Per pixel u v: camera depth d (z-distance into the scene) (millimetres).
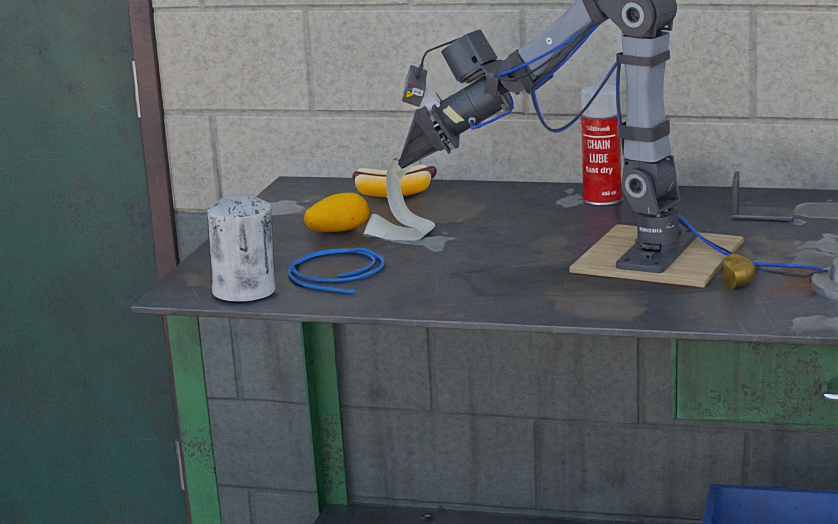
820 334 2203
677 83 2822
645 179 2452
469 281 2478
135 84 3076
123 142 3139
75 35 3087
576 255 2561
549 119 2908
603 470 3115
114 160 3157
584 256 2521
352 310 2391
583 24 2447
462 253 2600
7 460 3477
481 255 2586
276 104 3032
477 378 3116
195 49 3035
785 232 2608
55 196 3220
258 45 3000
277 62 3002
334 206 2704
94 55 3091
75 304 3294
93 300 3279
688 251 2516
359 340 3155
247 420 3283
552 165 2934
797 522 2792
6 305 3339
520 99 2906
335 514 3220
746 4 2745
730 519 2823
